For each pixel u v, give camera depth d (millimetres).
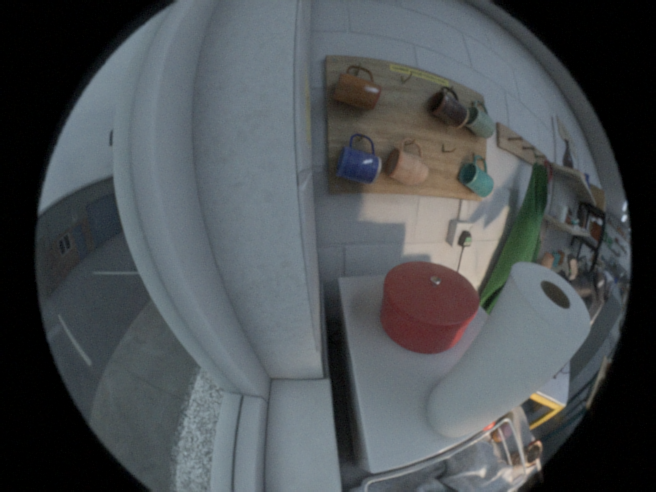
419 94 347
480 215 549
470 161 439
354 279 506
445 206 528
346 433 332
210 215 151
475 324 321
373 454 140
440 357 270
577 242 763
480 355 118
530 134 368
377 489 157
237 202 149
